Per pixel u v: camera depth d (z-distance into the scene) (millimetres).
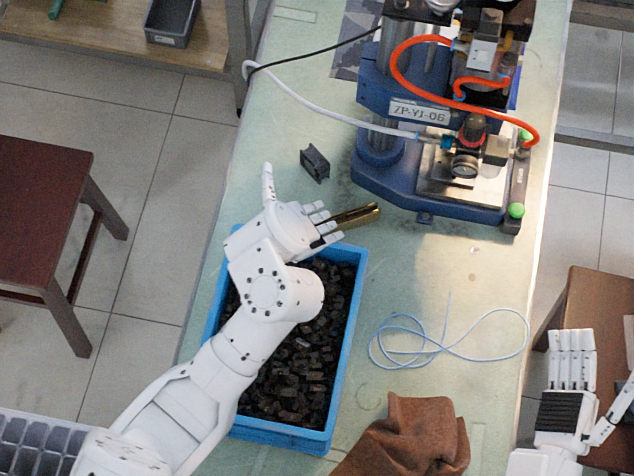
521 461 1397
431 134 1688
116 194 2784
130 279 2680
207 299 1858
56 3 2702
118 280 2679
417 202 1898
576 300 2187
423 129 1949
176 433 1437
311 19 2120
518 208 1875
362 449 1718
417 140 1693
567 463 1390
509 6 1466
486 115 1589
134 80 2938
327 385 1731
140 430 1417
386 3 1549
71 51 2774
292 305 1369
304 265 1805
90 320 2632
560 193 2800
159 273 2688
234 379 1422
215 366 1423
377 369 1806
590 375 1431
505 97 1623
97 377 2569
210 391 1430
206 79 2942
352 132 2008
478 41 1459
